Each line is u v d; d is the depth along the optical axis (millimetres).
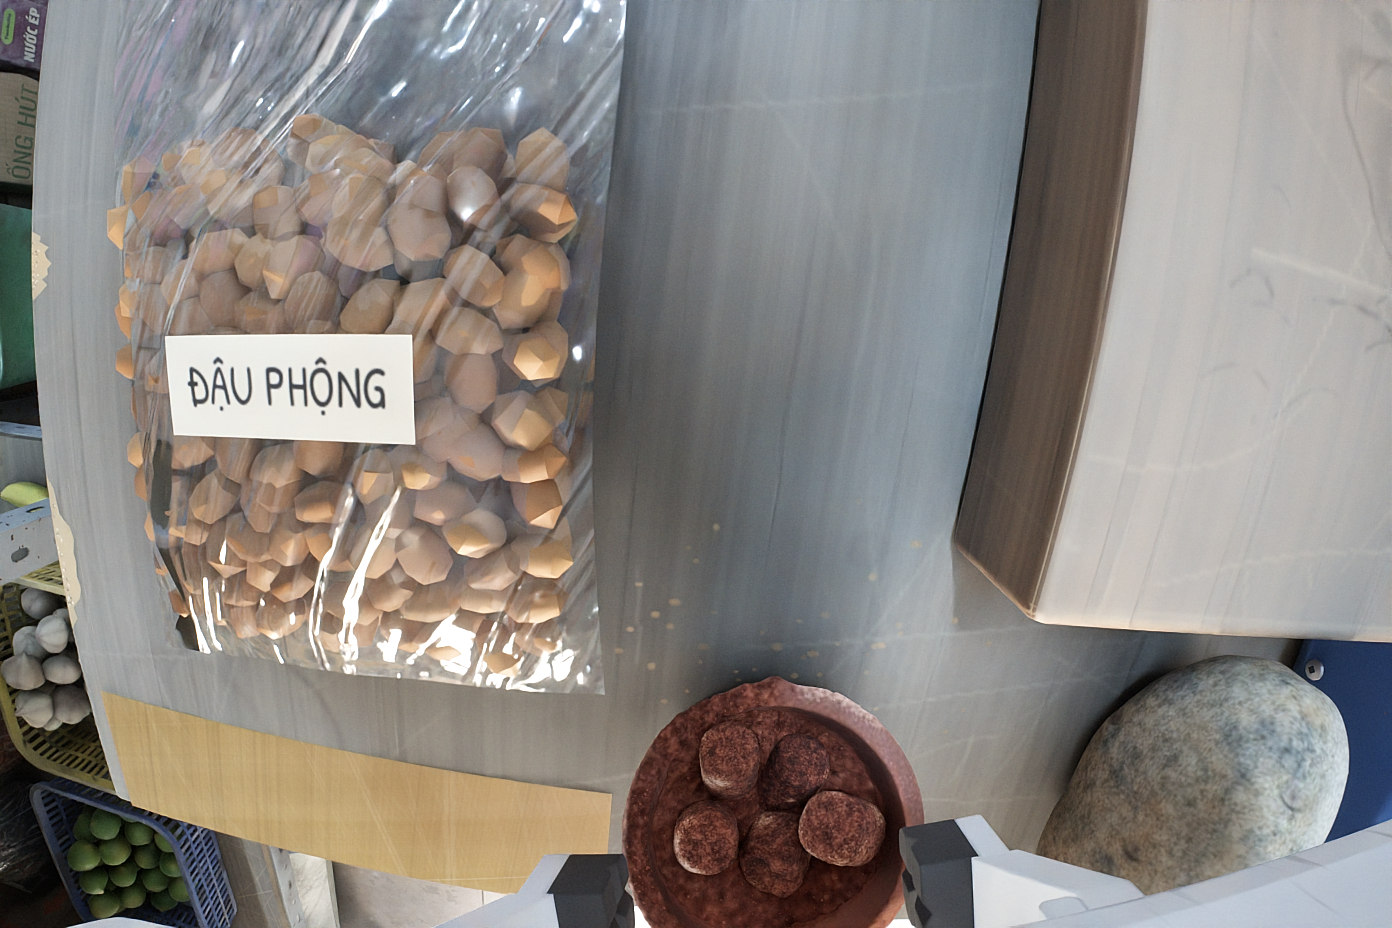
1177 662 156
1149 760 132
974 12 117
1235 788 111
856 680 155
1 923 633
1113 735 147
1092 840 136
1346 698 132
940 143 124
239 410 101
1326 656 140
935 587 149
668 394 137
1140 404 96
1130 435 97
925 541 146
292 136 98
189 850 665
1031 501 110
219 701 156
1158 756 130
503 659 127
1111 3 89
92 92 114
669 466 141
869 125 123
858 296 132
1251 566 104
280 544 110
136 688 155
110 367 132
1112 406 96
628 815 131
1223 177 86
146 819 623
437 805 163
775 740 144
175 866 706
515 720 157
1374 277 90
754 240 129
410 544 111
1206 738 122
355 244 96
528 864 169
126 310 102
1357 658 130
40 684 564
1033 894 78
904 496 143
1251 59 81
